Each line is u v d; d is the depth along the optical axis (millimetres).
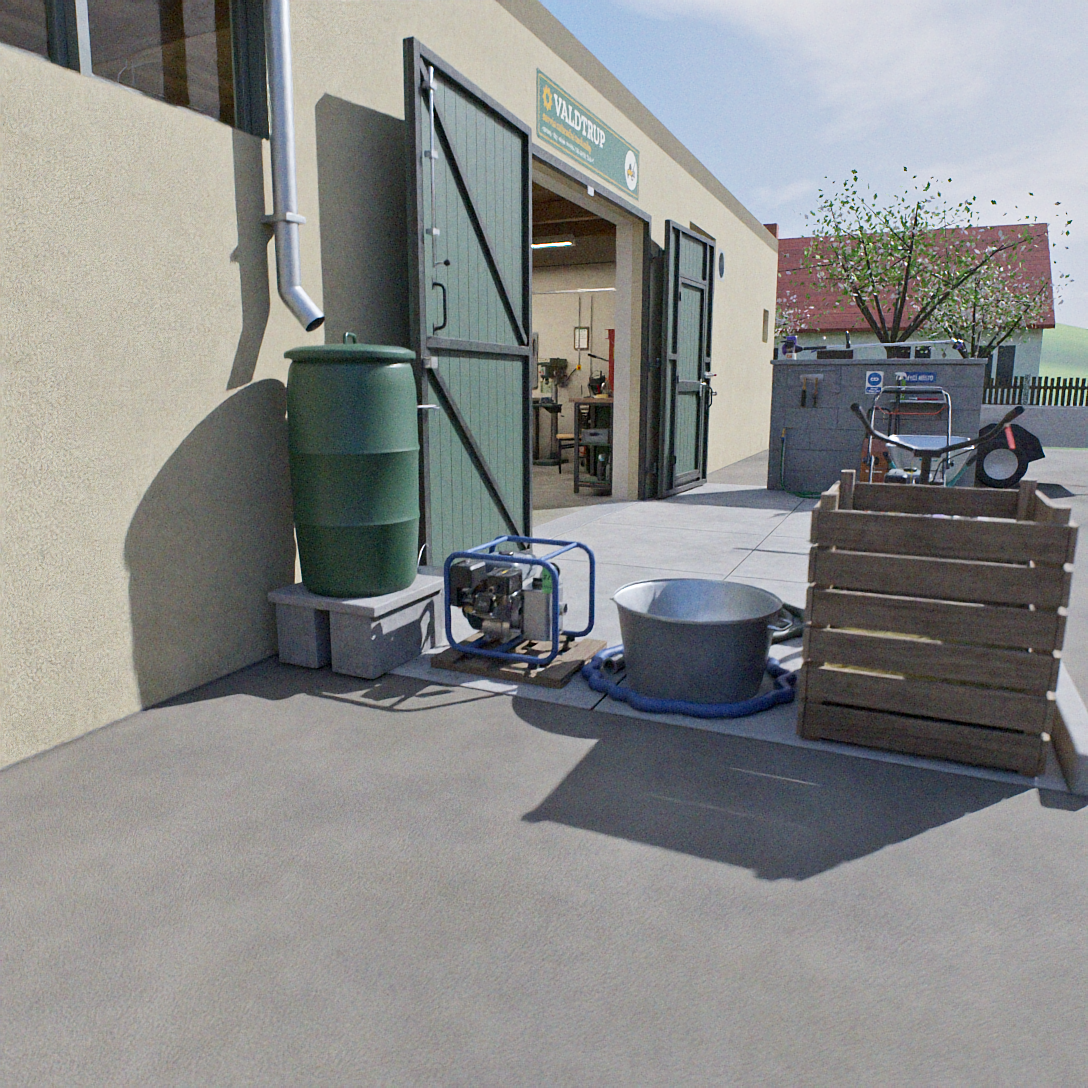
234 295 2869
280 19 2794
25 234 2172
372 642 2903
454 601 3016
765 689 2828
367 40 3398
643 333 7157
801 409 7933
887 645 2258
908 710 2264
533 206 9187
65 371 2316
